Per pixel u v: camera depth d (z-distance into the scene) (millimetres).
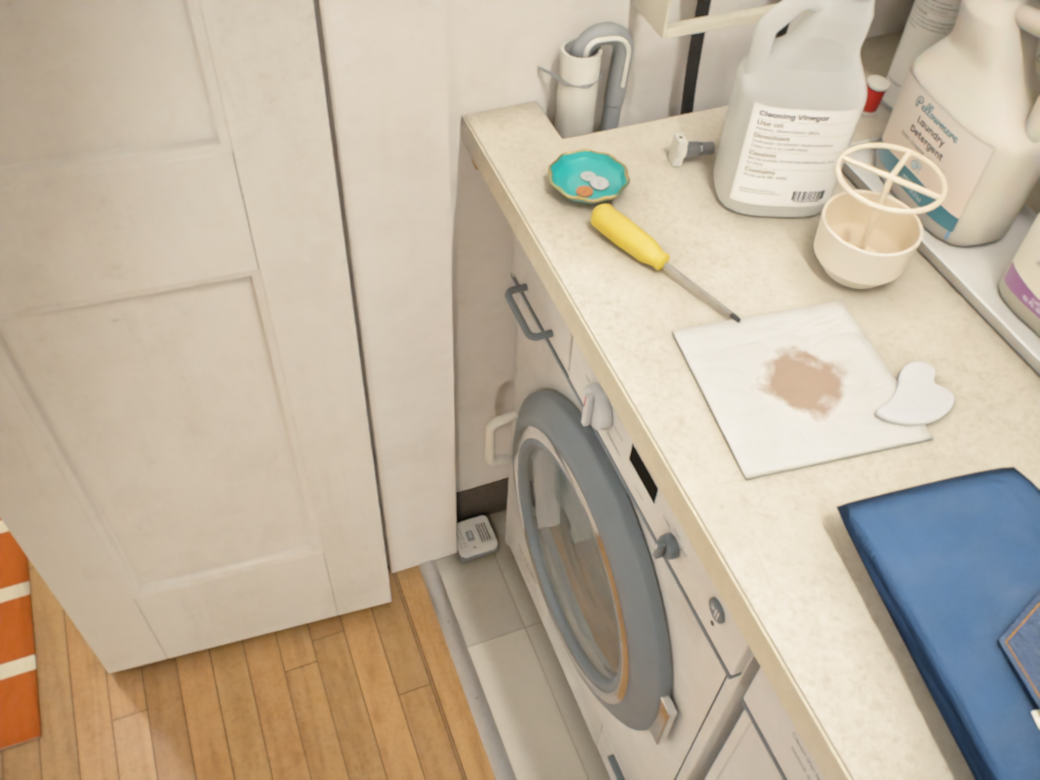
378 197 1136
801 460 852
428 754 1584
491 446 1424
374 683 1658
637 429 889
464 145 1208
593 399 1060
